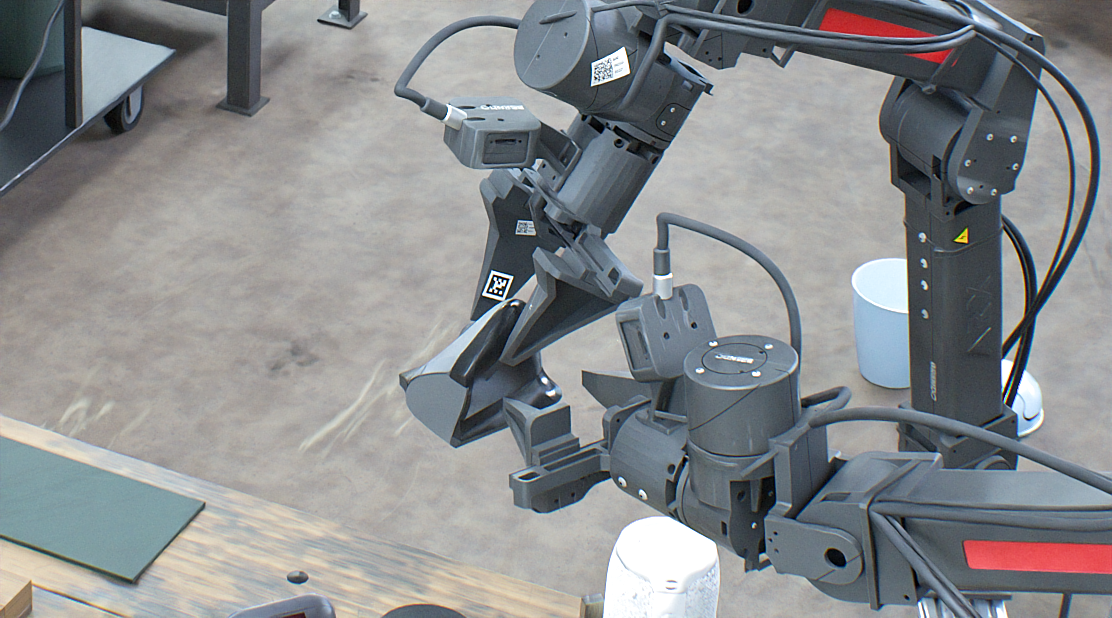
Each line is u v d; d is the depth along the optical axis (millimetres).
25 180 4200
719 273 4017
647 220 4150
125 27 4679
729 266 4036
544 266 1635
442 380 1677
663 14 1612
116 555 2016
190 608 1969
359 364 3775
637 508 3492
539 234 1683
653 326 1540
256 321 3865
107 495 2083
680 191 4232
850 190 4249
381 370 3763
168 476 2115
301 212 4141
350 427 3638
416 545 3410
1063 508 1368
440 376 1678
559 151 1666
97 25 4682
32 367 3740
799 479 1488
